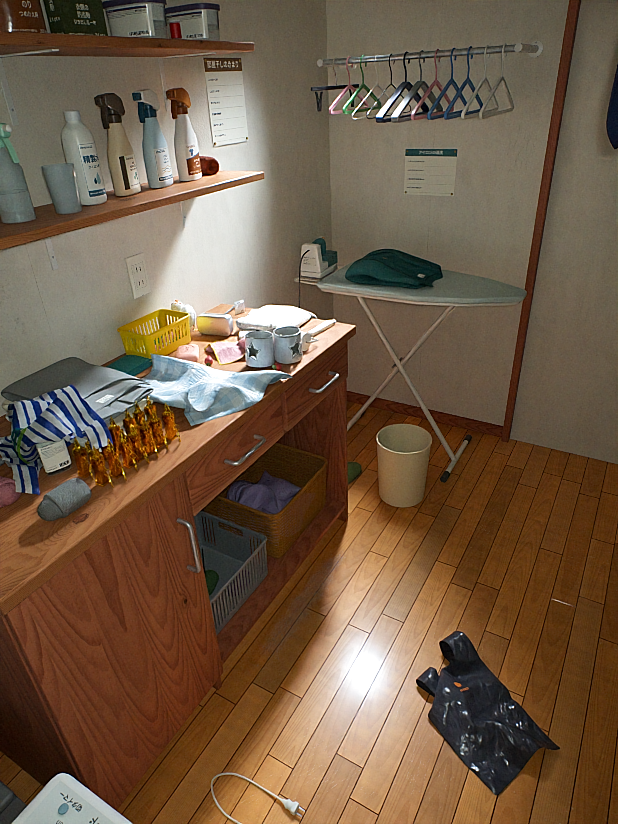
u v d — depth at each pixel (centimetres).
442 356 257.0
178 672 134.2
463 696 147.4
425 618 175.1
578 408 235.8
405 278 205.4
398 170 228.6
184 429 126.2
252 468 219.9
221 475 132.0
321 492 203.2
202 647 141.1
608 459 239.3
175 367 147.7
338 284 218.1
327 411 194.1
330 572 193.6
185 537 124.5
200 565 132.1
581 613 173.8
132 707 121.7
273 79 196.8
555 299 220.5
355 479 237.4
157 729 131.9
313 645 168.7
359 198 242.6
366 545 203.9
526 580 186.2
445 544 202.3
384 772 136.8
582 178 197.3
